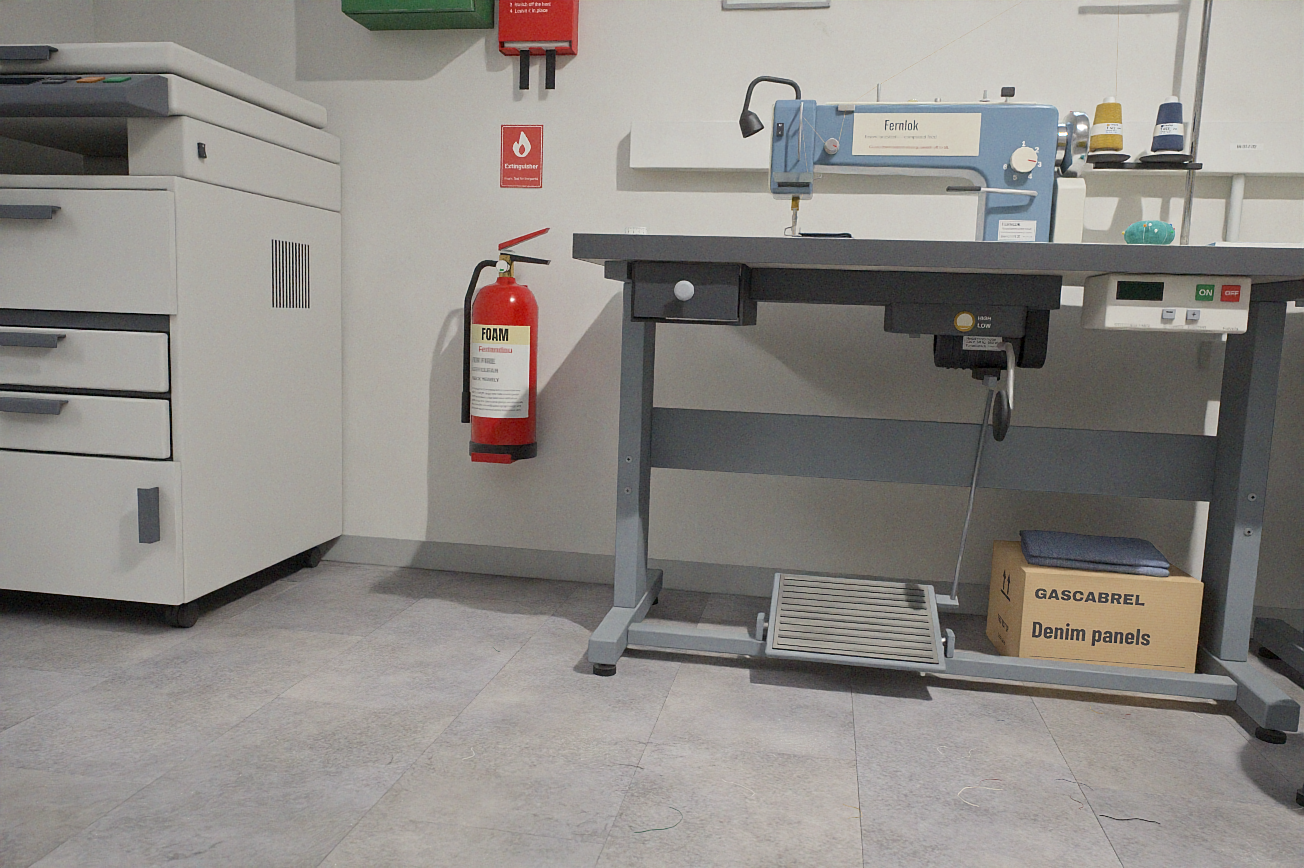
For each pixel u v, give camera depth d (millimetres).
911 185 2074
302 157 2111
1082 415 2065
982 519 2125
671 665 1771
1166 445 1766
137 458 1789
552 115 2193
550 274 2235
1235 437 1680
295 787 1277
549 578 2312
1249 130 1906
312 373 2203
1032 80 2009
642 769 1361
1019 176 1641
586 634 1926
